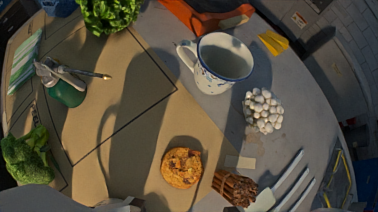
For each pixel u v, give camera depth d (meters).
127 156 0.259
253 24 0.453
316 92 0.422
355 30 0.844
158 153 0.272
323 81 1.363
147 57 0.330
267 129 0.262
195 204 0.253
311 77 0.440
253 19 0.466
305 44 1.776
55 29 0.309
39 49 0.278
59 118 0.247
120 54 0.321
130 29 0.349
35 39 0.271
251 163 0.297
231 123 0.319
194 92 0.325
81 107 0.266
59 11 0.294
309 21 0.954
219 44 0.257
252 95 0.285
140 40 0.342
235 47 0.251
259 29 0.451
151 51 0.337
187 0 0.339
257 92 0.276
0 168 0.329
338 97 1.242
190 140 0.291
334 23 1.110
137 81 0.308
